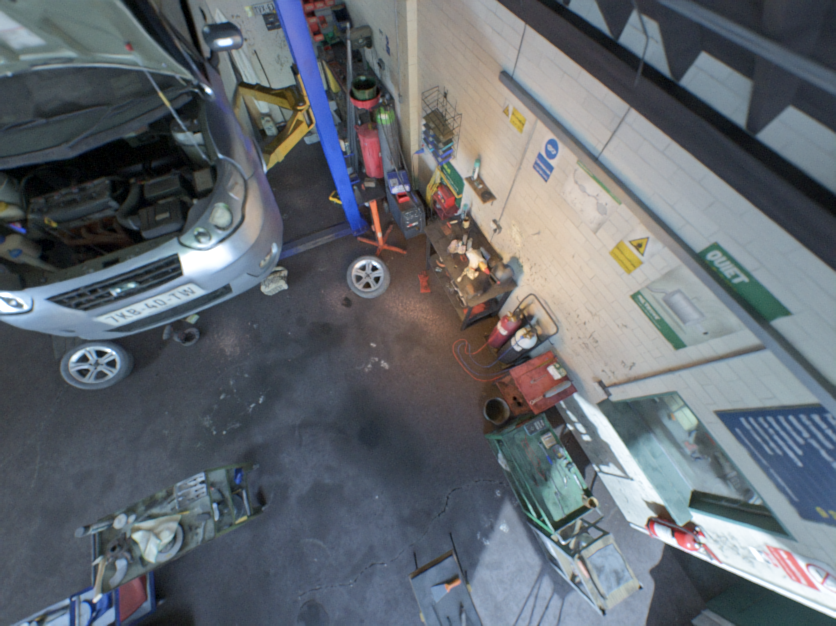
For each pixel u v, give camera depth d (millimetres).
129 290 1478
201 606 2686
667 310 1649
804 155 974
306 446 3240
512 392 3257
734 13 826
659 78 1221
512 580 2739
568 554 2113
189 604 2693
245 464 2921
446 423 3321
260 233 1723
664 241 1468
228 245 1573
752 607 2438
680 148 1290
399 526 2925
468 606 2109
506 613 2642
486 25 2044
